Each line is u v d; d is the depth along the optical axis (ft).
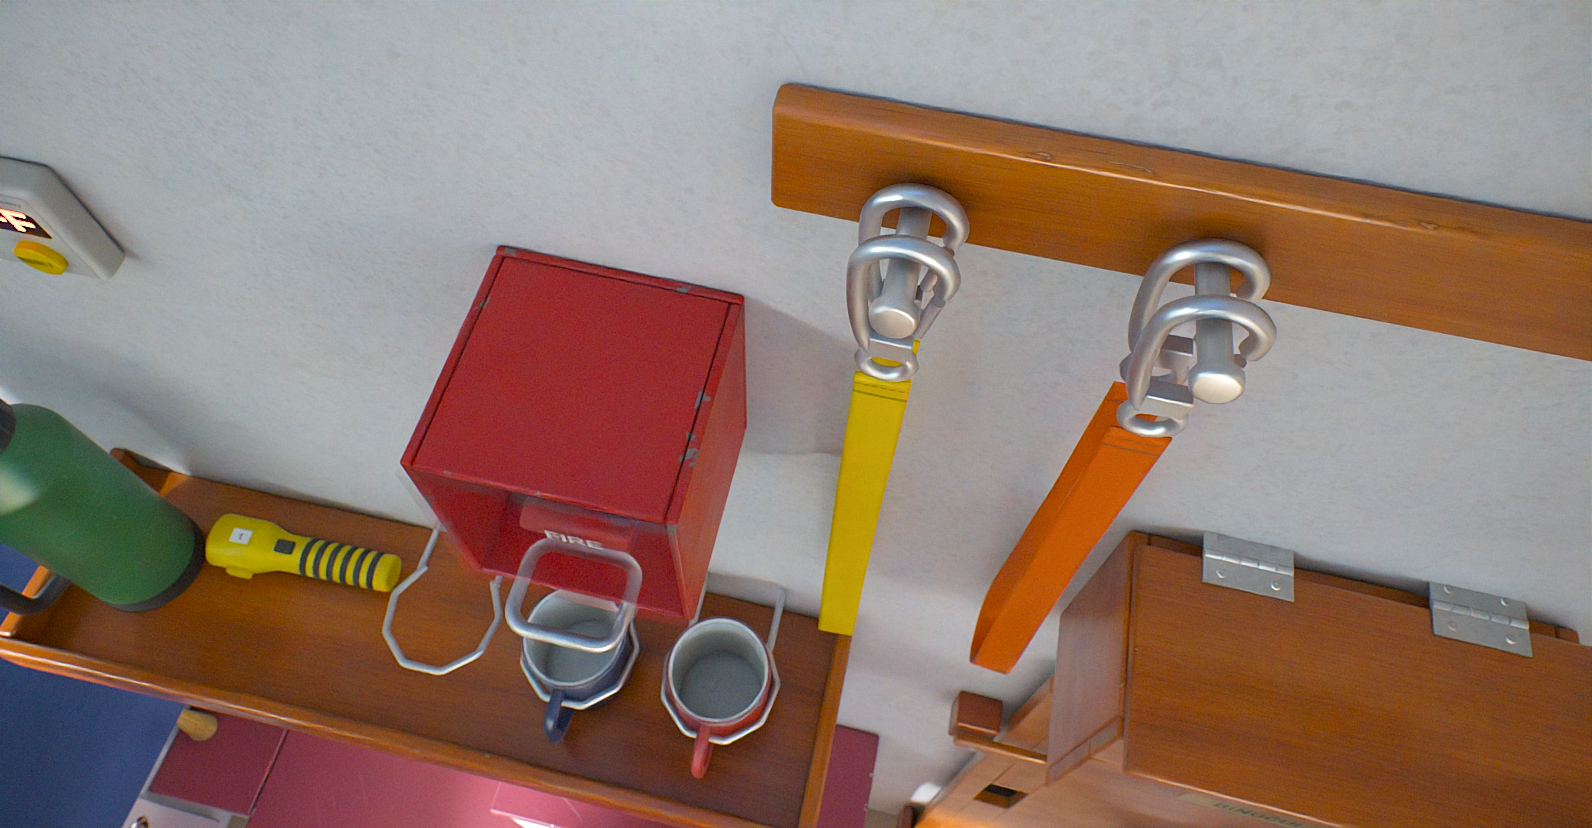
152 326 2.469
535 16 1.341
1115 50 1.179
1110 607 2.211
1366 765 1.914
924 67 1.261
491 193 1.695
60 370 2.863
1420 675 1.993
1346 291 1.345
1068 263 1.509
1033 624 2.178
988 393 1.865
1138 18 1.138
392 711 3.063
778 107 1.305
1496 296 1.293
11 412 2.539
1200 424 1.791
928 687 3.576
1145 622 2.033
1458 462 1.710
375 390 2.494
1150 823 4.060
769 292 1.751
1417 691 1.979
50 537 2.711
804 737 3.037
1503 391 1.532
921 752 4.438
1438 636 2.029
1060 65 1.214
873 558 2.684
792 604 3.163
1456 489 1.779
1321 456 1.788
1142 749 1.920
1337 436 1.727
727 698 3.068
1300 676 1.988
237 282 2.176
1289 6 1.086
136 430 3.158
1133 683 1.980
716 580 3.138
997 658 2.381
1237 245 1.279
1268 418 1.728
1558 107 1.118
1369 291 1.336
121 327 2.516
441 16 1.381
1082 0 1.134
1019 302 1.615
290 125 1.666
